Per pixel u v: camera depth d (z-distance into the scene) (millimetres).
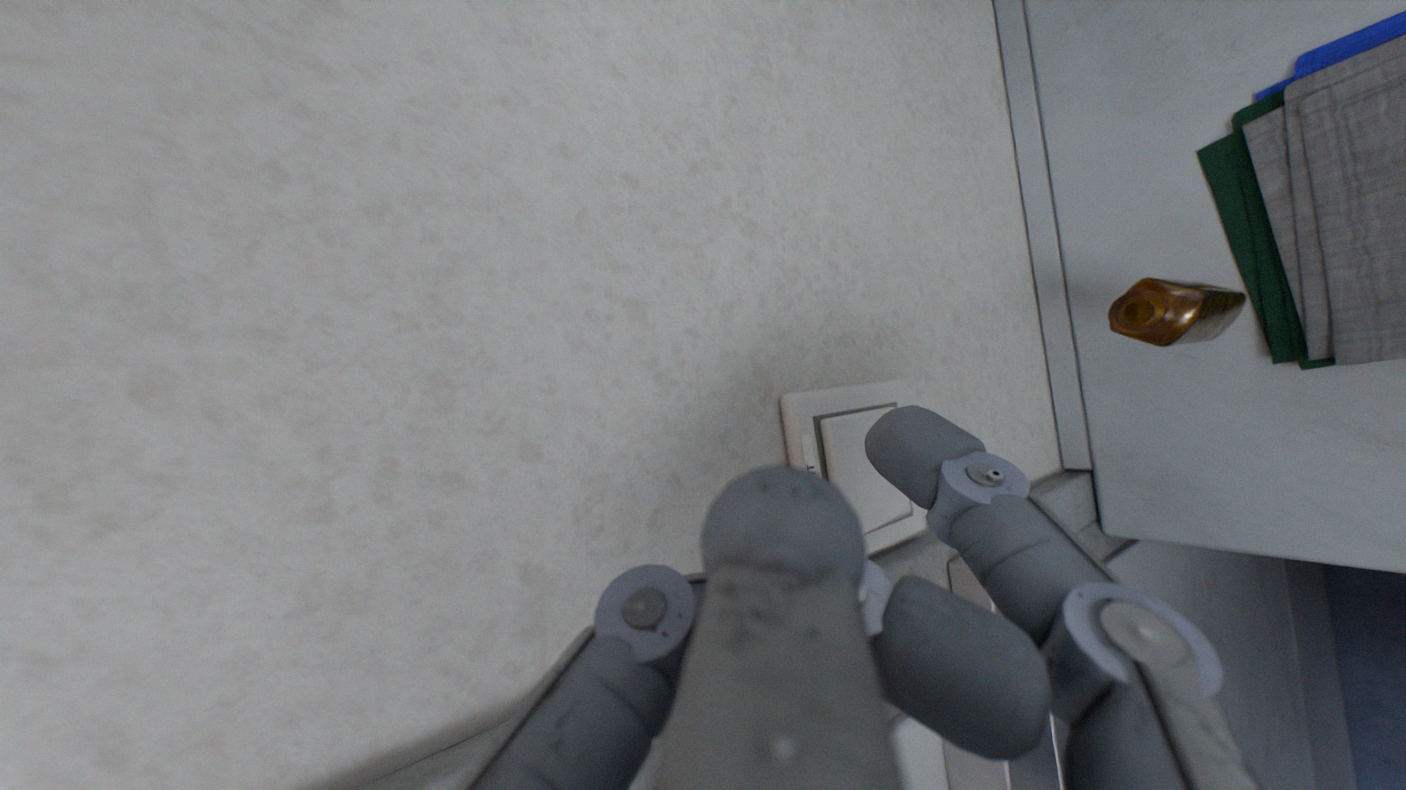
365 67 126
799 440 187
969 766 197
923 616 67
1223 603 454
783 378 196
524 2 151
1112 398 295
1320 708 656
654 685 67
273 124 115
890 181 247
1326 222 211
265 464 109
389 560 120
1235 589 480
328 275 118
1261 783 474
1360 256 204
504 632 133
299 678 109
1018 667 60
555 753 58
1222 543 261
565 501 145
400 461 123
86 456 95
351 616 115
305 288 116
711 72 189
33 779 88
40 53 96
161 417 101
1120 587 69
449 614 126
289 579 110
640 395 161
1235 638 466
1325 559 231
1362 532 220
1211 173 246
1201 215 252
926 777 201
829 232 219
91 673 93
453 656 126
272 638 107
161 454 101
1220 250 248
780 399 195
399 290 126
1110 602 67
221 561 104
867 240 233
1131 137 272
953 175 282
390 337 124
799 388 201
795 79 215
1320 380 225
